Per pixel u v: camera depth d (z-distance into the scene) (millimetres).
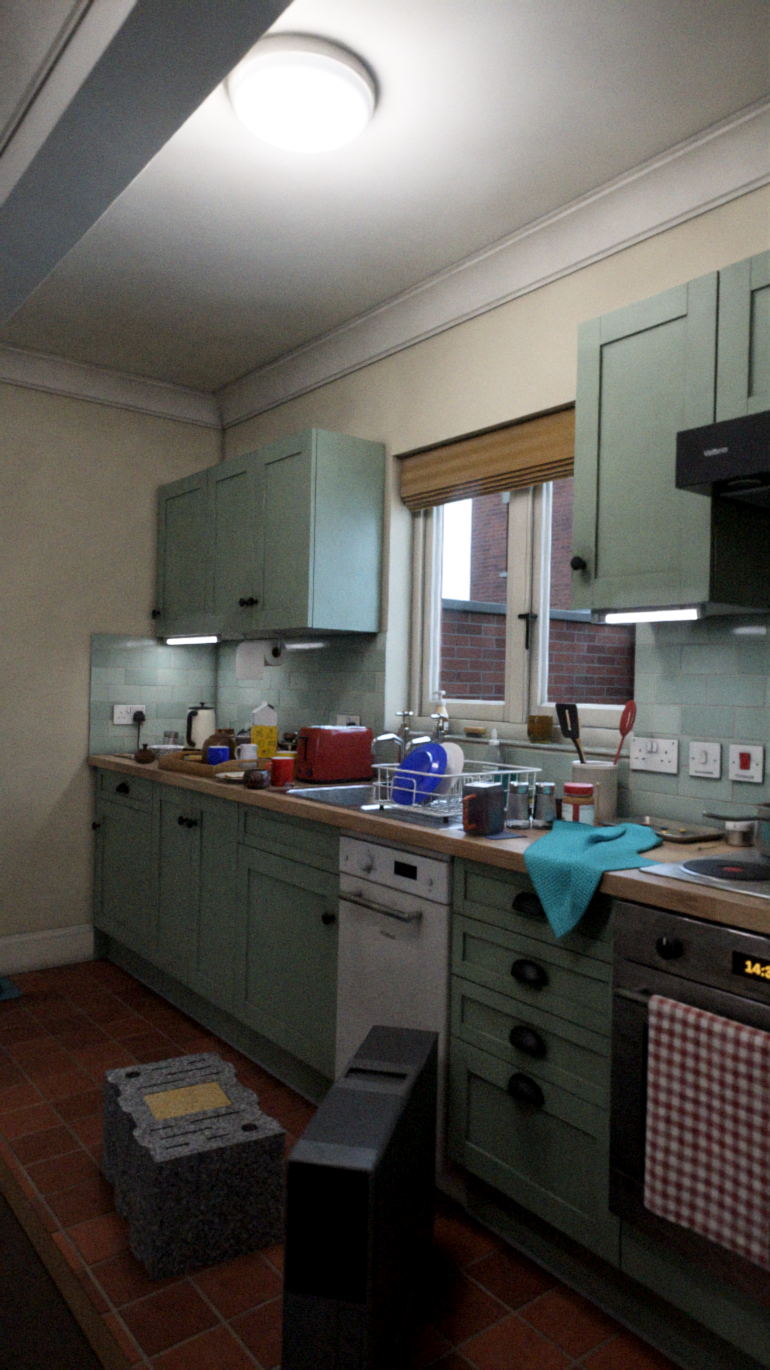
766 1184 1361
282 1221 1998
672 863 1768
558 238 2575
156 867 3427
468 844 1995
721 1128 1425
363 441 3228
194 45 1546
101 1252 1953
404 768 2461
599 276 2521
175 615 3968
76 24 1663
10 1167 2280
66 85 1721
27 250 2303
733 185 2179
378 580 3279
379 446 3273
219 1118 2054
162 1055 2968
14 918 3752
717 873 1644
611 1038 1733
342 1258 1426
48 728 3827
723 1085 1422
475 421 2912
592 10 1762
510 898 1956
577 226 2513
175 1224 1884
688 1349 1658
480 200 2452
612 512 2079
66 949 3871
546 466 2723
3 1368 1627
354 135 2076
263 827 2808
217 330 3405
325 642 3569
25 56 1839
